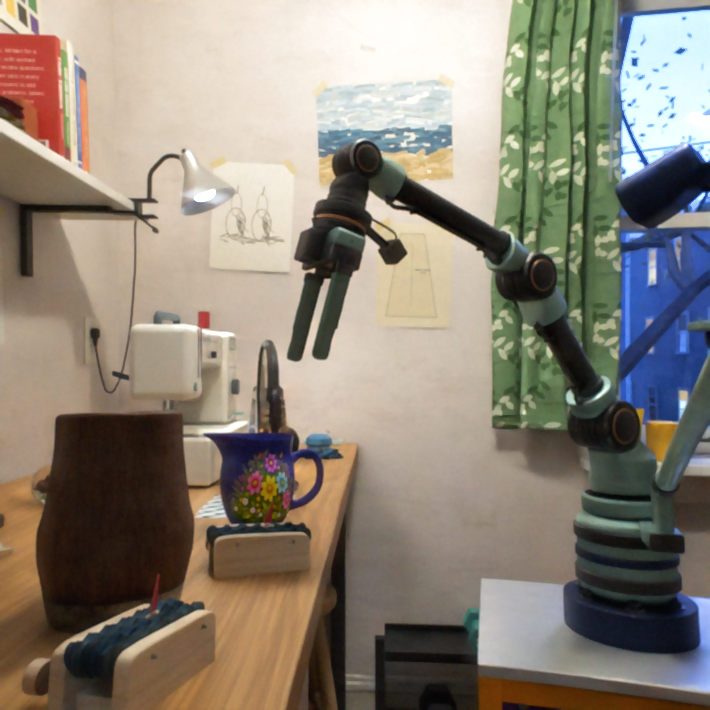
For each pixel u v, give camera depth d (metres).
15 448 1.485
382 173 0.875
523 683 0.974
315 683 1.801
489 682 0.980
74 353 1.747
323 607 1.622
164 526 0.643
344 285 0.817
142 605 0.579
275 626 0.636
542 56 1.873
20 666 0.575
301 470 1.491
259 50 2.027
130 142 2.038
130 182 2.037
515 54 1.901
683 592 1.955
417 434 1.991
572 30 1.911
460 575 1.980
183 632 0.530
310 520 1.035
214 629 0.568
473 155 1.997
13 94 1.292
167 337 1.301
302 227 2.014
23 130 1.183
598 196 1.883
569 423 1.112
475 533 1.980
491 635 1.078
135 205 1.543
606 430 1.061
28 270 1.505
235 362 1.668
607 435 1.061
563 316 1.036
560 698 0.965
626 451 1.086
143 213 1.614
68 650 0.490
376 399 1.997
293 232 2.015
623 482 1.086
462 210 0.953
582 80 1.873
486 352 1.986
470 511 1.981
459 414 1.987
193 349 1.314
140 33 2.042
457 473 1.984
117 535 0.622
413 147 2.002
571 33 1.869
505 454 1.980
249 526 0.819
